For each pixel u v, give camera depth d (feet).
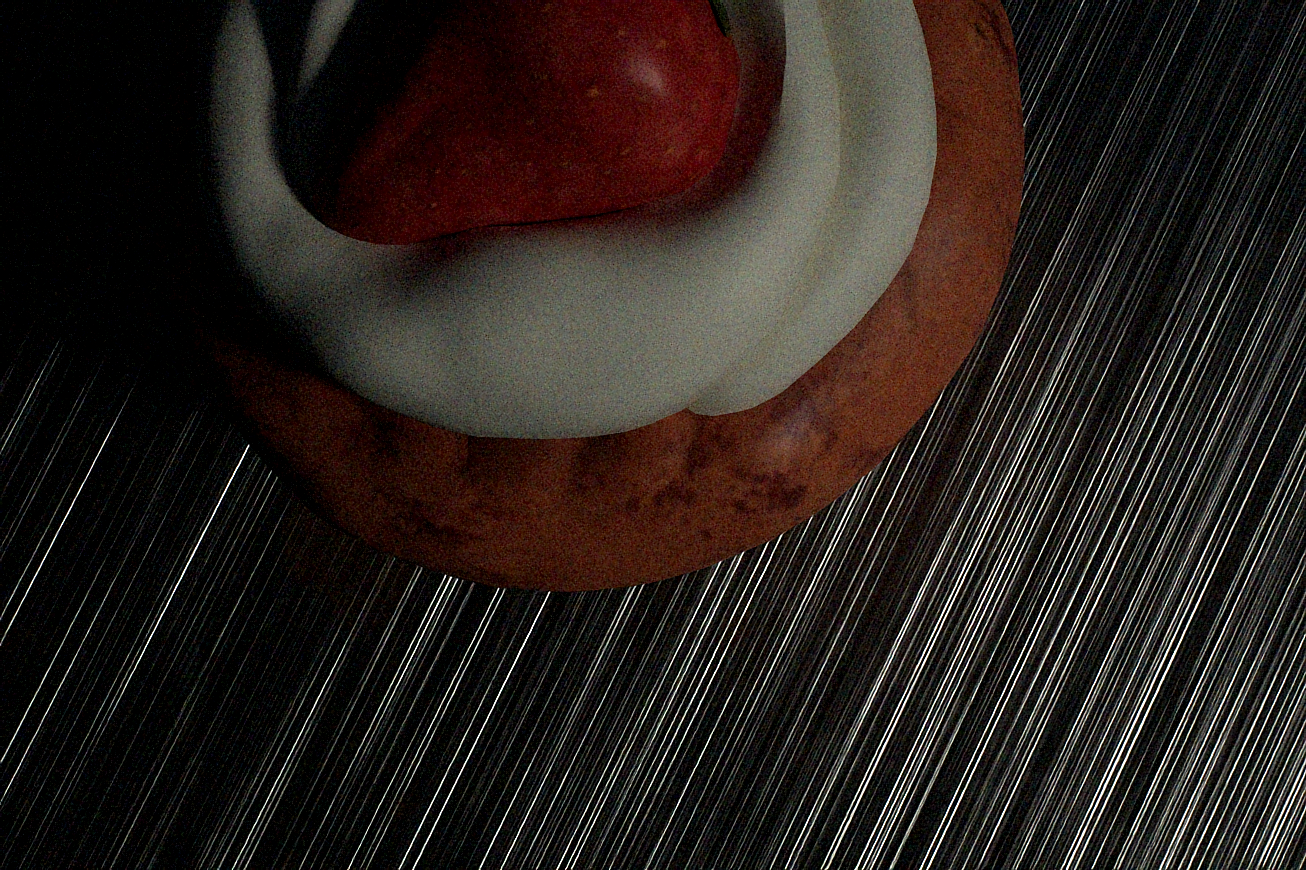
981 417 0.823
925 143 0.650
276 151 0.654
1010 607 0.810
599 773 0.820
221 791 0.837
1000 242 0.681
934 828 0.801
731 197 0.626
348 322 0.632
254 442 0.704
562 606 0.832
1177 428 0.813
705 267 0.620
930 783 0.804
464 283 0.624
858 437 0.673
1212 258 0.822
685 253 0.621
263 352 0.689
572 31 0.599
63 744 0.848
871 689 0.812
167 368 0.868
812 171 0.629
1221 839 0.787
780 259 0.626
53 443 0.869
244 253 0.649
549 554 0.677
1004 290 0.830
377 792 0.829
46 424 0.870
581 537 0.672
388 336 0.628
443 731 0.830
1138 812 0.793
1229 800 0.789
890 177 0.644
